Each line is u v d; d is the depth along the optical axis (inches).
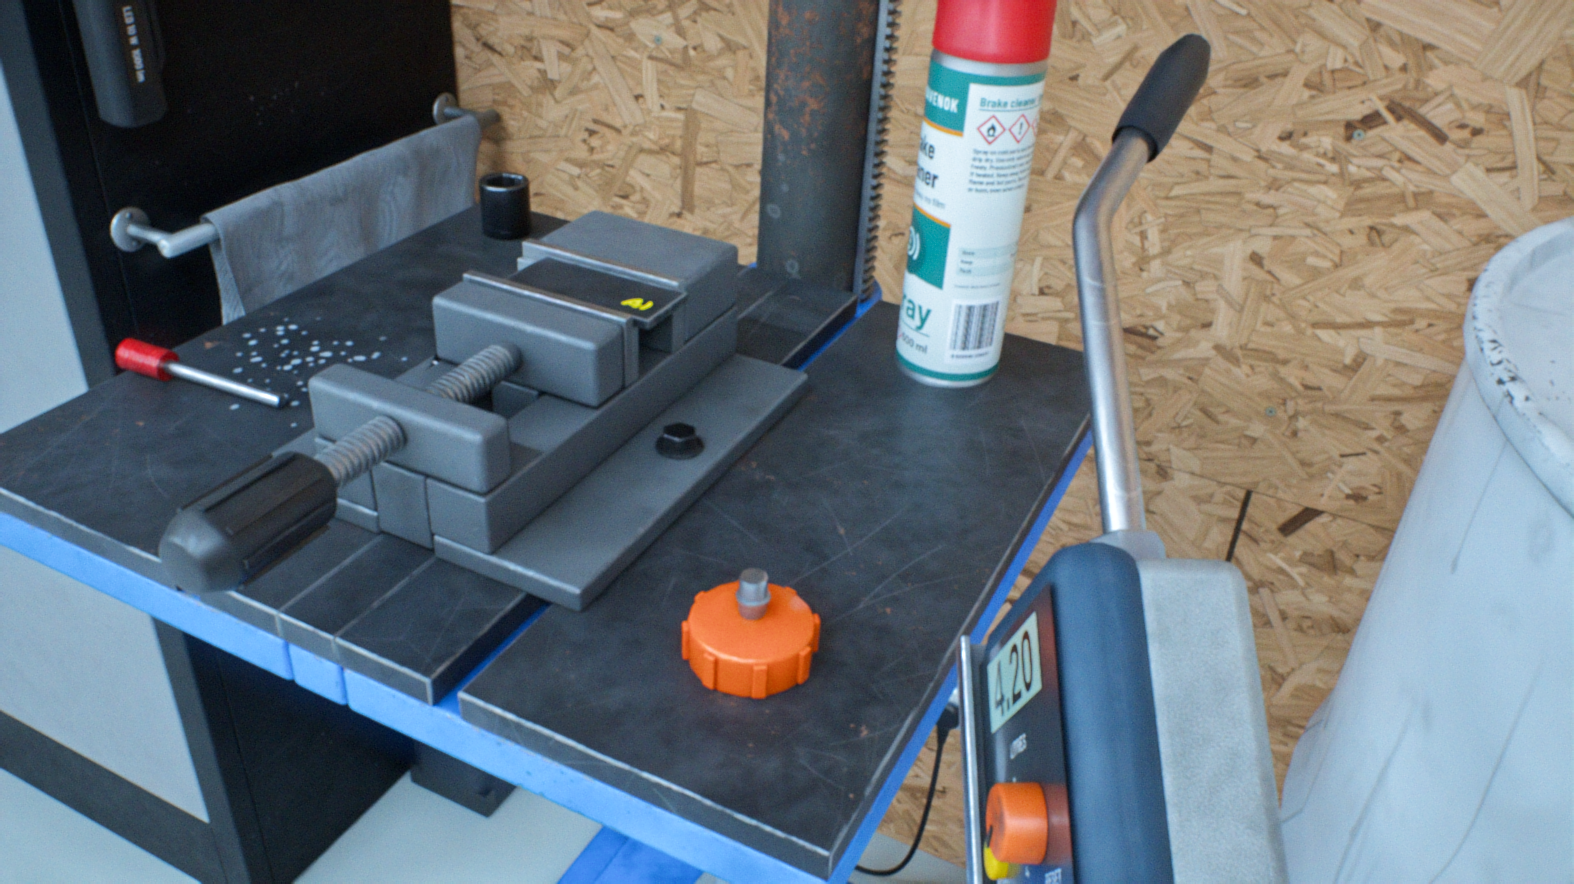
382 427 21.13
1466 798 18.88
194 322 42.61
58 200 37.28
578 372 23.57
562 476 23.37
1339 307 39.61
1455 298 37.89
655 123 48.08
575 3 47.21
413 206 46.89
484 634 21.09
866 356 30.35
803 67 32.23
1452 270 37.56
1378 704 22.11
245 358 28.60
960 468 26.24
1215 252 40.61
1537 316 22.02
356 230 44.56
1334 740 24.44
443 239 35.03
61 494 23.68
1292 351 40.95
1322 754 25.28
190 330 42.55
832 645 21.22
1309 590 44.64
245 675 49.86
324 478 19.52
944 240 27.40
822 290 33.47
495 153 52.34
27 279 40.00
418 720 20.63
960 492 25.46
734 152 47.08
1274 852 12.24
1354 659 24.63
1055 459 26.75
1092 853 12.05
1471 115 35.42
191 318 42.45
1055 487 26.83
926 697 20.42
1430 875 19.75
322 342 29.46
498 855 58.71
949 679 21.85
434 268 33.34
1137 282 42.28
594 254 26.62
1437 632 20.04
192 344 29.03
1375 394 40.35
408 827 59.80
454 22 50.17
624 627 21.32
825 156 33.40
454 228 35.74
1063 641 13.02
